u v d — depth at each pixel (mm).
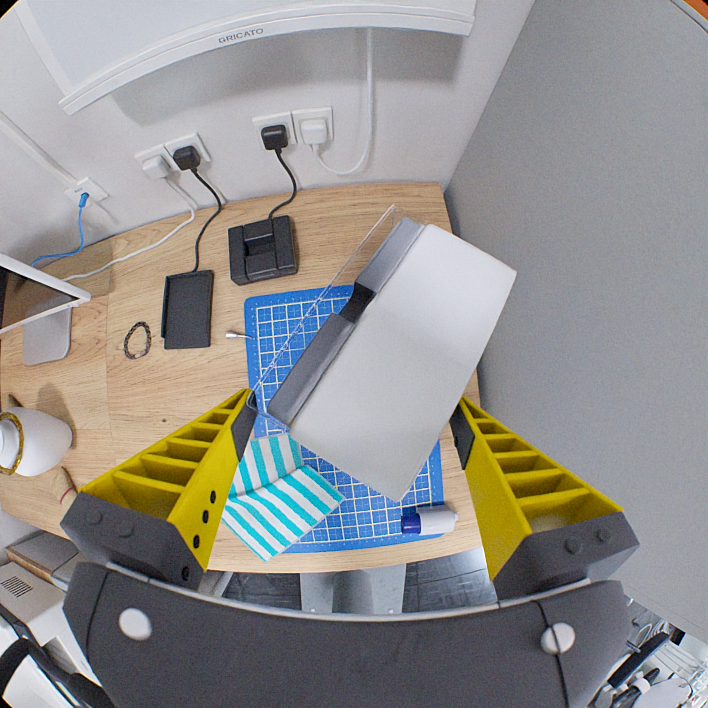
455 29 169
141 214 523
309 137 397
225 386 526
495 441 94
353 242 558
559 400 332
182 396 521
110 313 531
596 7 83
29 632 181
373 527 508
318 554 502
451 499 519
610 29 90
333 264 553
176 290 530
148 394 519
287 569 496
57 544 585
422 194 573
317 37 238
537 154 284
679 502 140
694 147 88
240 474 511
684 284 140
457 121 408
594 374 265
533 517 69
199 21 139
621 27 78
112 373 519
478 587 1203
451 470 524
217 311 538
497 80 306
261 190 558
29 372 508
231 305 540
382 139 455
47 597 331
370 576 1187
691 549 111
